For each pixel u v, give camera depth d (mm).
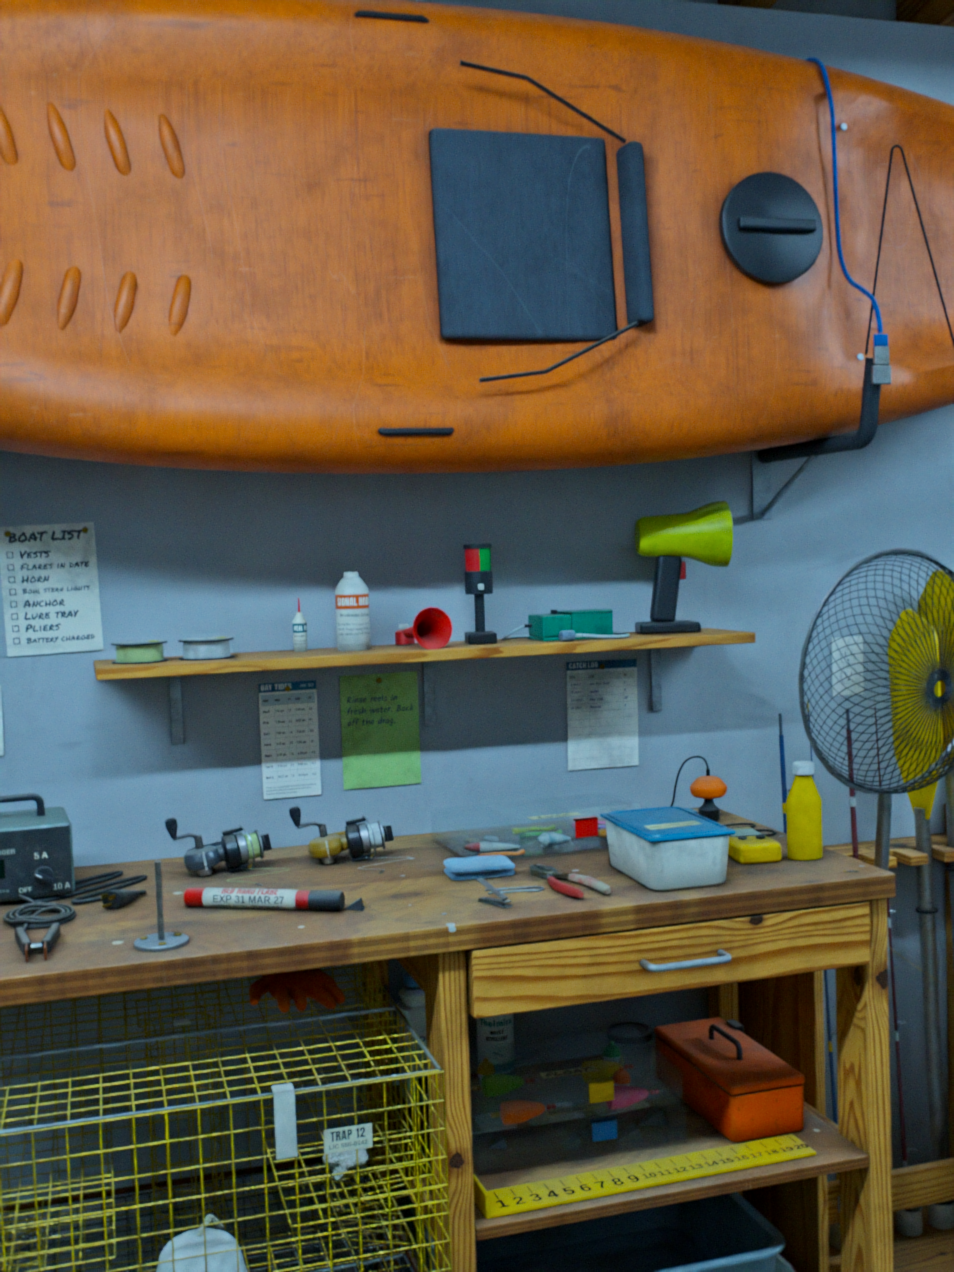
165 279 2026
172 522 2257
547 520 2453
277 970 1735
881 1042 2030
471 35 2125
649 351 2214
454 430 2088
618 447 2182
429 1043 1893
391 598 2373
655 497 2514
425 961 1893
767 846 2087
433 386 2108
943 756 2292
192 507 2266
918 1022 2733
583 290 2194
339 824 2363
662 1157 2048
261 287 2072
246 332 2058
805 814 2094
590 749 2493
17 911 1899
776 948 1950
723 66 2244
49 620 2202
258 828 2322
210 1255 1735
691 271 2219
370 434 2052
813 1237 2356
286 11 2048
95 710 2234
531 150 2182
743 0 2560
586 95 2208
